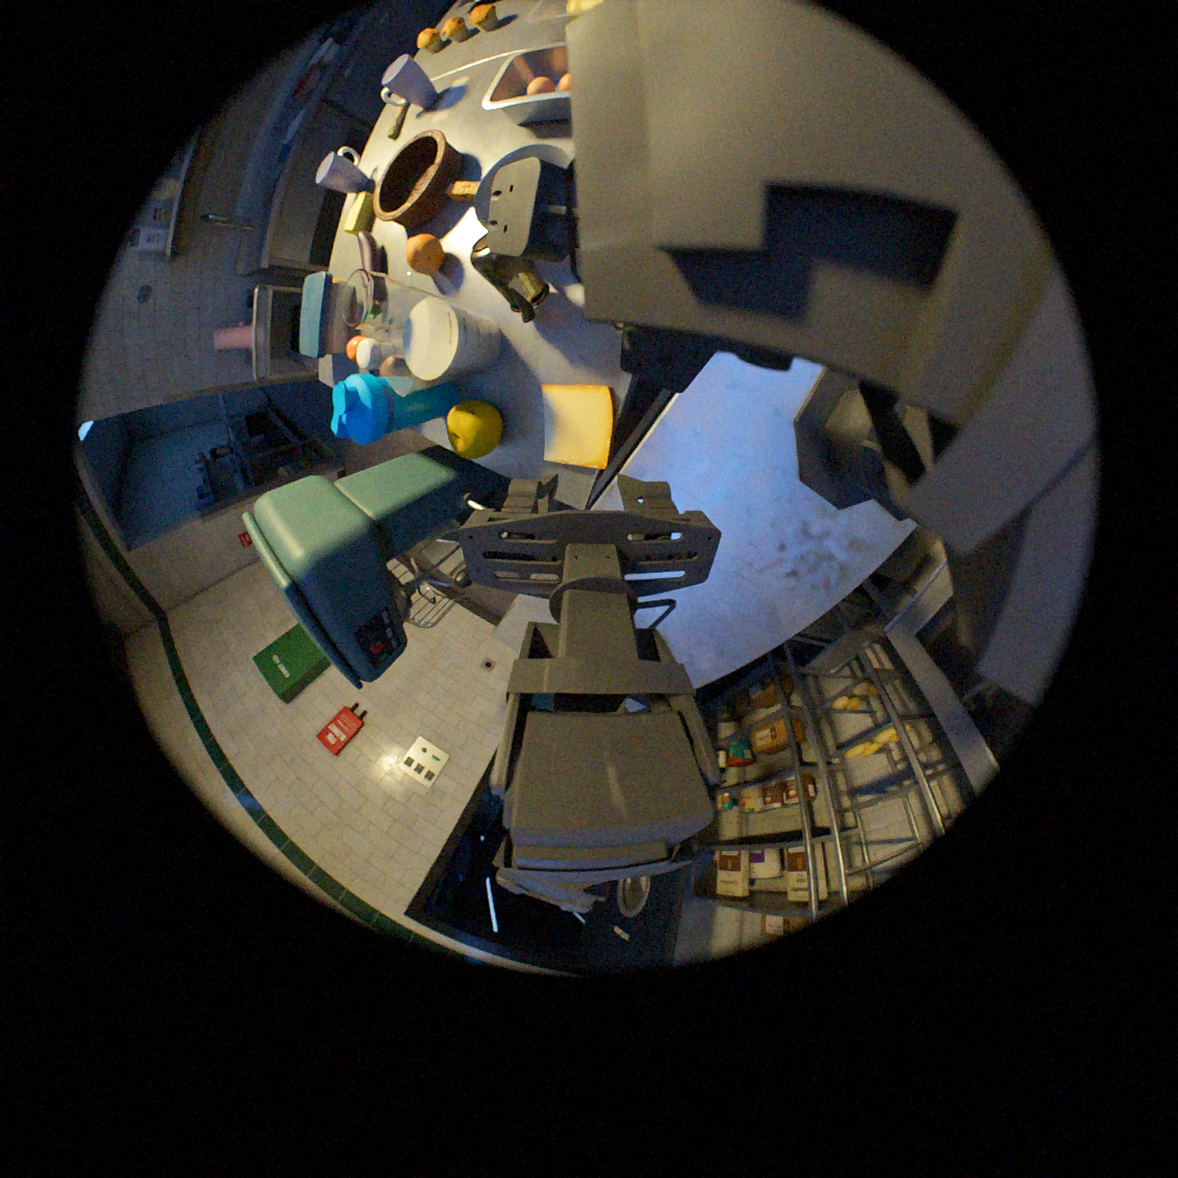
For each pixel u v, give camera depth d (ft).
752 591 1.139
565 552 0.419
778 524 1.008
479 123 0.761
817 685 3.376
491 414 1.148
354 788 1.609
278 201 1.420
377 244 1.107
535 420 1.245
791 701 3.788
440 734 3.345
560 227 0.287
